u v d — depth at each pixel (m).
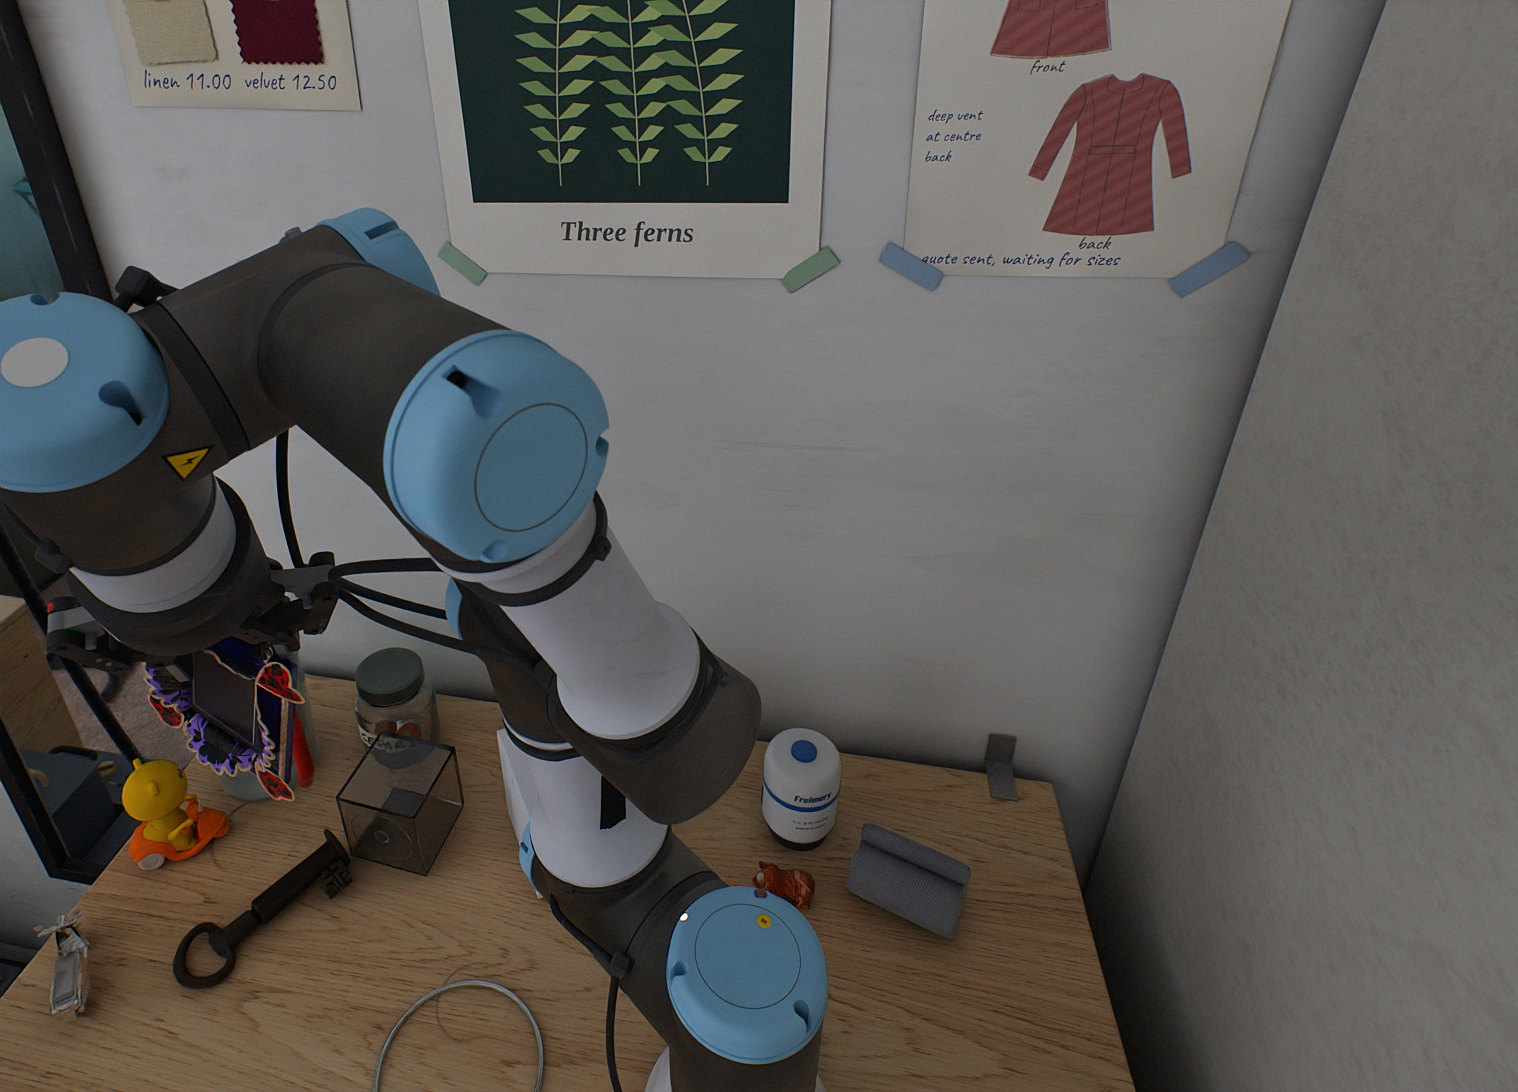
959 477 0.732
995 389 0.691
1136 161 0.595
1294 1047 0.537
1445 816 0.428
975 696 0.831
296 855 0.797
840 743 0.896
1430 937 0.435
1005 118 0.600
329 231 0.331
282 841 0.811
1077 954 0.695
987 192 0.625
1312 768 0.530
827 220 0.660
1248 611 0.612
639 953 0.527
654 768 0.367
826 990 0.495
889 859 0.724
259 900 0.736
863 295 0.680
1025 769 0.858
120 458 0.275
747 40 0.614
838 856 0.777
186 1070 0.647
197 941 0.731
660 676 0.352
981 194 0.626
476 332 0.244
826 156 0.639
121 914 0.755
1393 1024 0.458
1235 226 0.601
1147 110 0.579
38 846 1.309
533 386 0.230
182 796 0.773
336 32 0.676
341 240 0.327
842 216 0.656
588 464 0.253
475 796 0.848
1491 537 0.410
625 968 0.525
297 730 0.776
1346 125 0.542
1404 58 0.496
